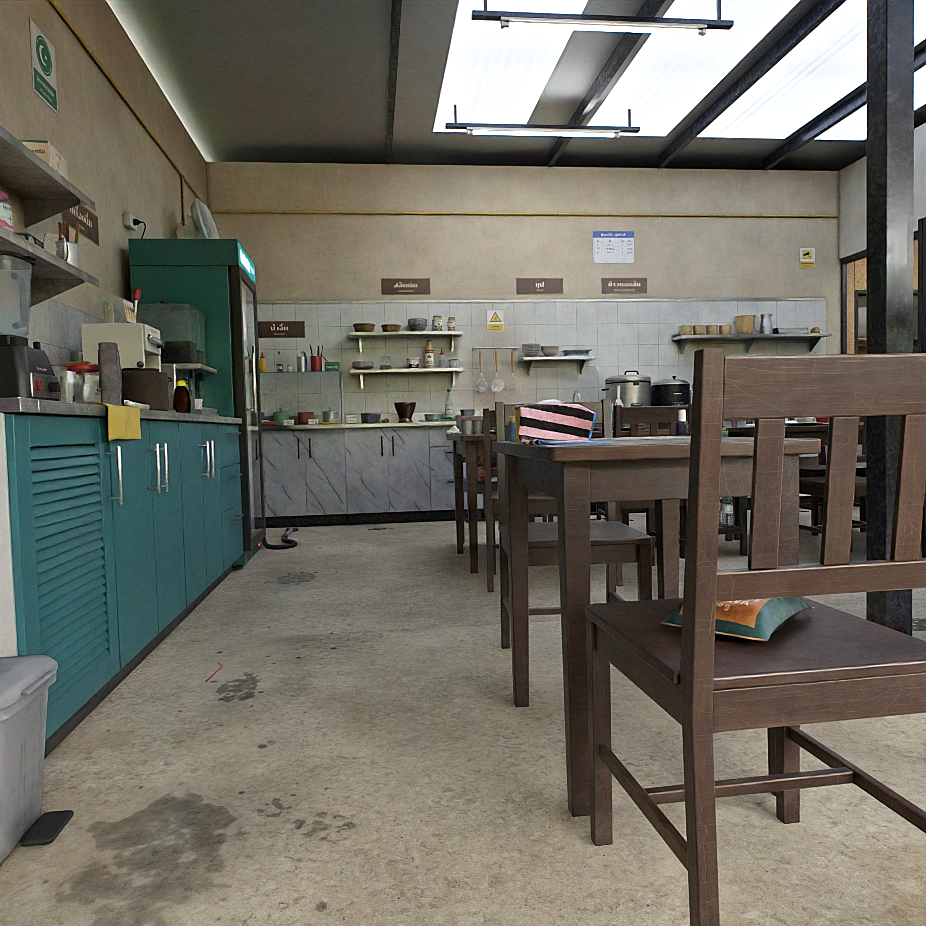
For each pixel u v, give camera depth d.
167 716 2.031
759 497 0.934
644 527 5.475
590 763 1.360
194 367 3.658
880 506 2.461
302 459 5.955
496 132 5.627
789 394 0.915
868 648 1.060
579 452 1.380
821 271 7.055
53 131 3.242
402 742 1.821
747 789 1.188
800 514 5.984
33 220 2.933
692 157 6.838
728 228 6.928
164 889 1.256
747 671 0.976
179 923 1.167
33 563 1.606
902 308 2.410
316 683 2.266
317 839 1.398
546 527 2.415
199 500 3.143
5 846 1.319
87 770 1.714
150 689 2.252
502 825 1.430
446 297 6.647
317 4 4.233
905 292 2.409
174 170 5.284
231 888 1.254
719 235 6.921
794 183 6.984
